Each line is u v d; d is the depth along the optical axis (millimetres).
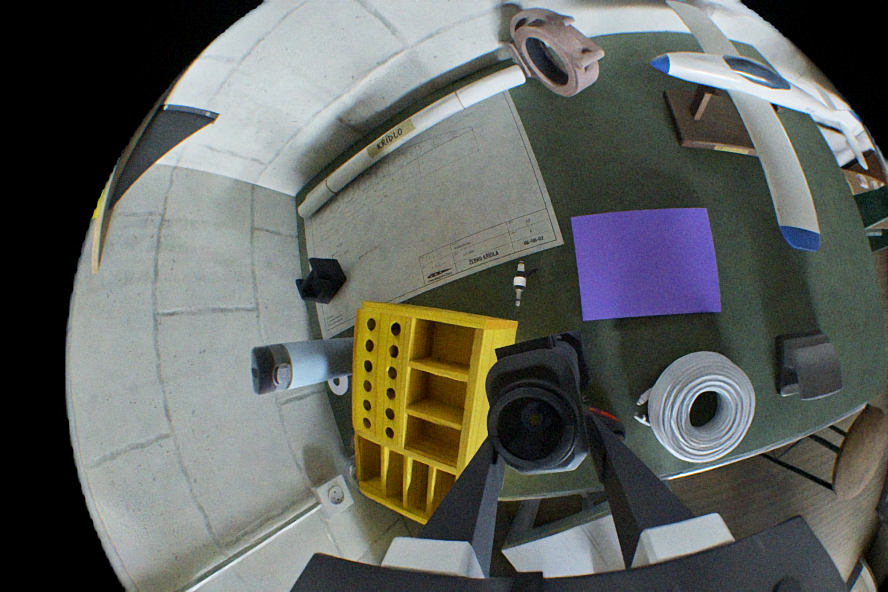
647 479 78
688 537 50
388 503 403
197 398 321
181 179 244
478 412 350
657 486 74
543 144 386
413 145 451
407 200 475
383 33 228
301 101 304
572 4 210
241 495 359
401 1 164
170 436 252
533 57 306
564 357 112
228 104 192
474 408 331
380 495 413
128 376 182
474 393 323
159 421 236
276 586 344
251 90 202
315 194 497
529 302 441
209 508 287
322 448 581
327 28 163
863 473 350
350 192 513
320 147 461
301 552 434
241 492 361
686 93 268
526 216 417
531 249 424
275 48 143
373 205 499
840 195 203
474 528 71
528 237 422
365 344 364
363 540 603
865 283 219
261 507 391
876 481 651
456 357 388
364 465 439
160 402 244
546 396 100
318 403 602
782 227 195
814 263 271
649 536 54
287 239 566
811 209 172
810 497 923
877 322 215
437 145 438
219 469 332
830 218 233
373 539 634
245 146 325
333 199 531
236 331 422
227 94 168
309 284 500
